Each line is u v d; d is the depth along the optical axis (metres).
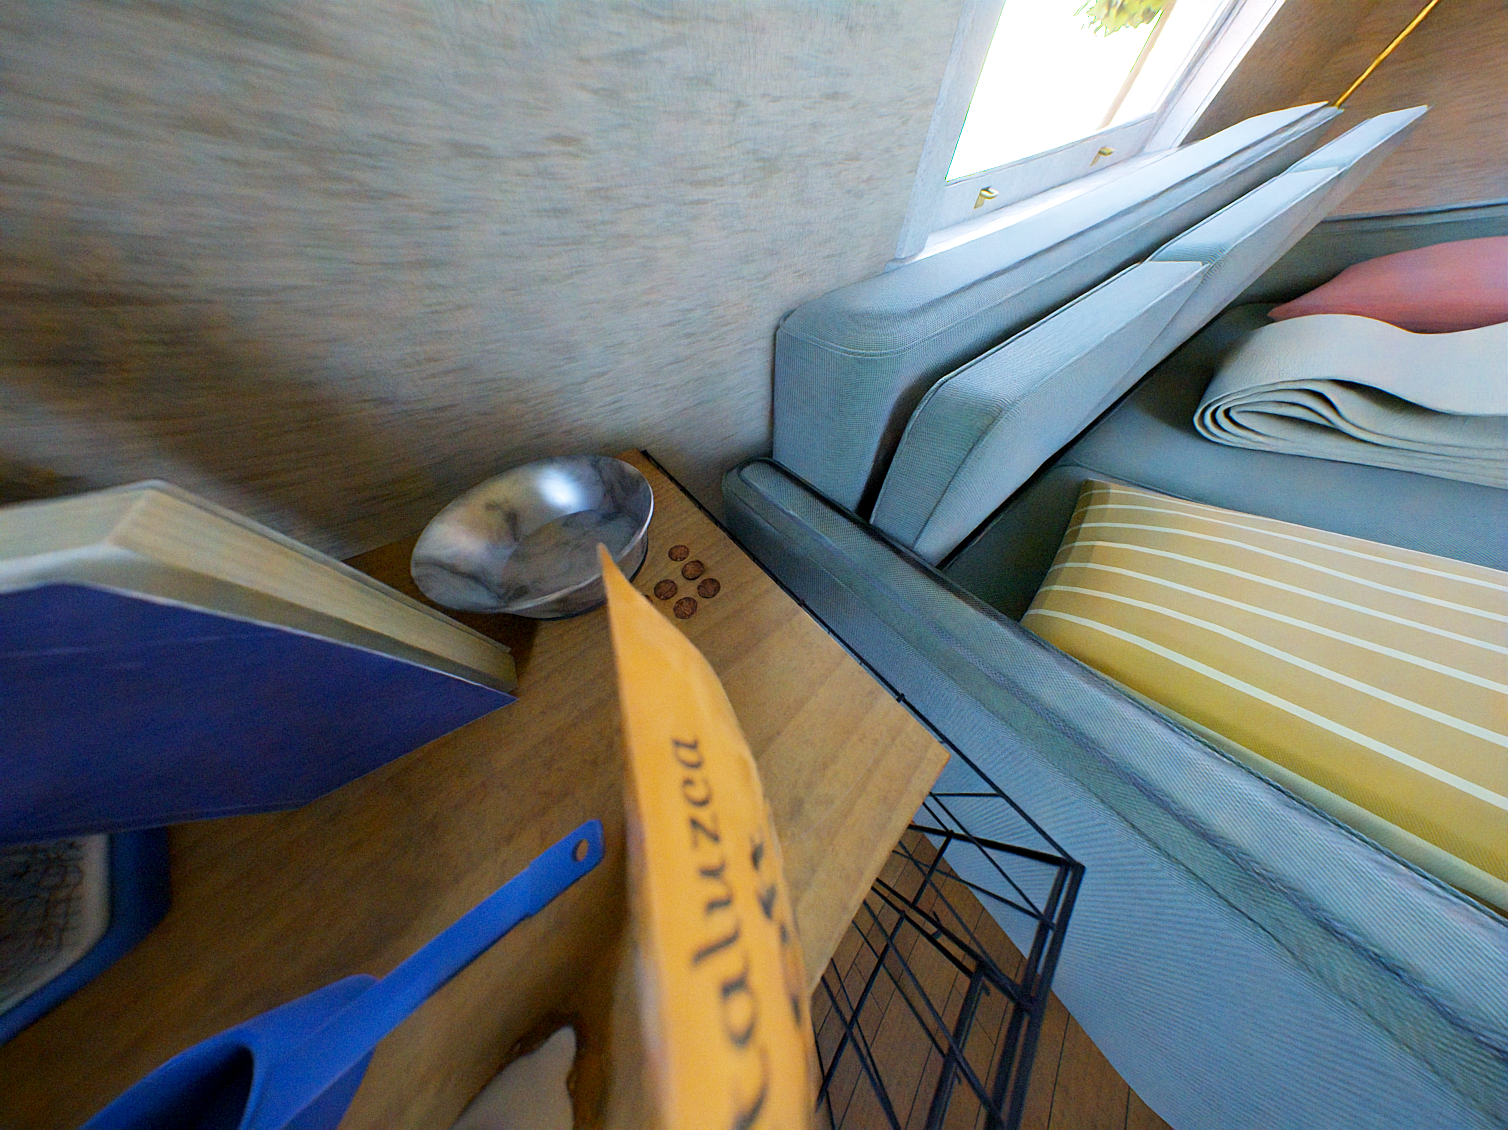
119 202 0.231
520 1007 0.167
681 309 0.430
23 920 0.186
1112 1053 0.484
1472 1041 0.219
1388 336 0.732
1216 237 0.572
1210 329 1.134
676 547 0.338
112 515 0.121
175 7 0.217
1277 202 0.655
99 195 0.229
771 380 0.603
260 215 0.249
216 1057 0.156
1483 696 0.331
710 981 0.056
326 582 0.159
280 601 0.141
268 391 0.285
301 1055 0.140
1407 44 1.543
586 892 0.186
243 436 0.291
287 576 0.147
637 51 0.303
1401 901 0.239
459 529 0.294
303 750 0.187
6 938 0.182
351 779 0.221
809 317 0.400
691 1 0.311
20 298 0.235
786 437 0.508
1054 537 0.589
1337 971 0.228
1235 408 0.698
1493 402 0.609
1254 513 0.634
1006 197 0.858
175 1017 0.179
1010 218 0.779
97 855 0.202
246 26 0.225
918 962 0.599
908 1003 0.246
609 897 0.184
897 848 0.678
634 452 0.450
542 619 0.280
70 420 0.260
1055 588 0.439
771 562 0.517
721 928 0.062
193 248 0.245
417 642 0.186
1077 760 0.278
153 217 0.236
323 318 0.278
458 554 0.286
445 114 0.264
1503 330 0.736
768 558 0.519
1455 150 1.558
